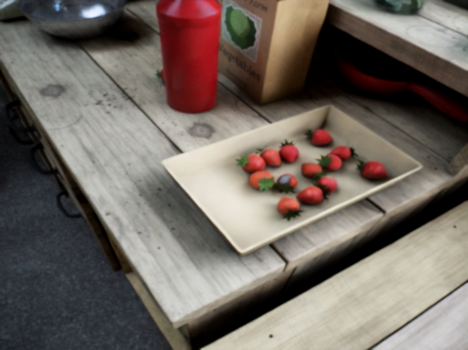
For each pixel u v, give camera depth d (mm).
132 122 590
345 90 686
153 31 804
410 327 459
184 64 533
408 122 629
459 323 465
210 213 472
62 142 550
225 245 443
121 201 480
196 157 501
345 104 655
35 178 1594
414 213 657
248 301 520
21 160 1663
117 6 793
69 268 1314
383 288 494
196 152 496
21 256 1335
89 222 921
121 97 634
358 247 634
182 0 473
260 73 593
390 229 658
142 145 555
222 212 474
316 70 729
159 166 527
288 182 488
